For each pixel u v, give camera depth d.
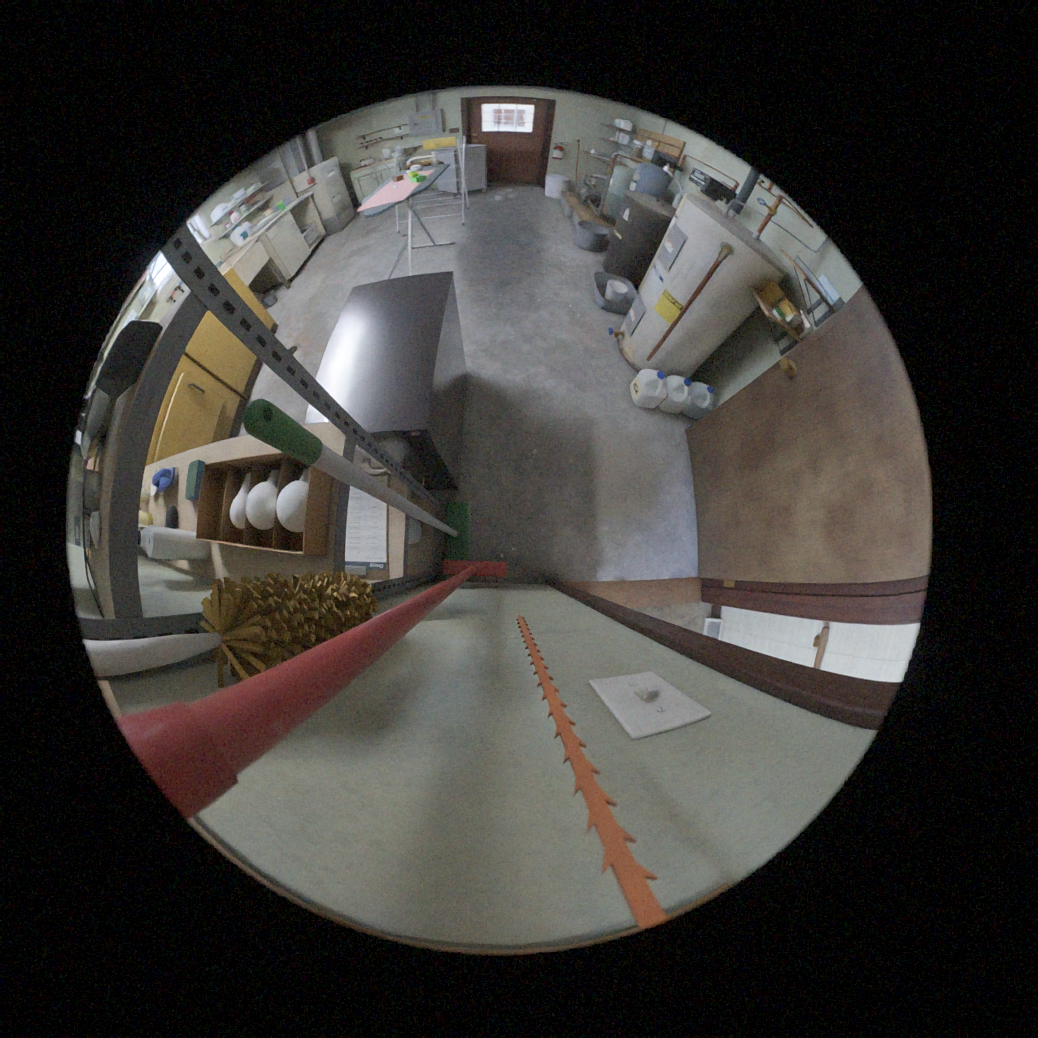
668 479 1.459
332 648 0.117
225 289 0.111
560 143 0.913
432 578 1.295
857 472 0.336
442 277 0.787
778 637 0.809
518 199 1.807
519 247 1.658
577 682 0.265
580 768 0.085
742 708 0.140
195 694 0.095
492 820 0.084
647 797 0.085
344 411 0.457
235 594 0.139
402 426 0.722
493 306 1.567
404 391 0.733
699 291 0.724
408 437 0.769
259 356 0.215
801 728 0.069
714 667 0.232
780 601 0.762
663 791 0.086
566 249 1.667
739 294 0.621
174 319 0.064
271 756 0.087
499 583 1.386
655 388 1.350
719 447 1.174
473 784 0.114
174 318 0.063
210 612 0.135
